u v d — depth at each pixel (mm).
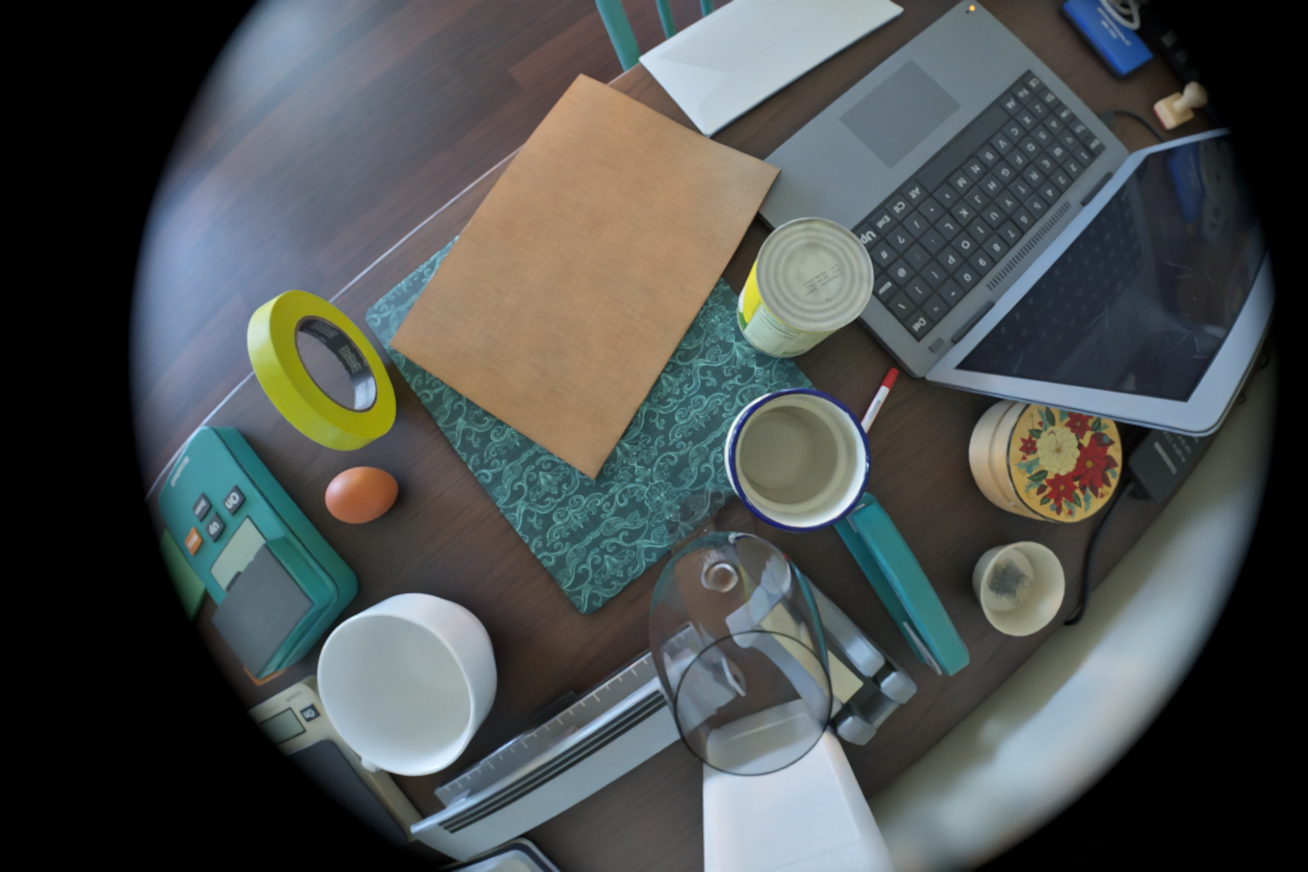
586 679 380
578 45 1252
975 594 382
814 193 416
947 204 415
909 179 419
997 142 423
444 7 1267
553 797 311
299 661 376
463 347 404
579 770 310
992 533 396
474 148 1214
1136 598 370
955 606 389
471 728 298
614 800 368
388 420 373
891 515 398
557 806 315
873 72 431
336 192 1199
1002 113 426
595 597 385
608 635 384
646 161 426
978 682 382
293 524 370
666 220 419
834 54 446
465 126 1222
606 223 418
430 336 405
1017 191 417
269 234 1185
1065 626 408
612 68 1244
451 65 1244
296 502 393
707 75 437
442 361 403
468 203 425
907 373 412
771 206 414
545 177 422
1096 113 444
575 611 386
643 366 404
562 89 1236
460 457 400
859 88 429
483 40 1253
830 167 419
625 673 365
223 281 1169
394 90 1235
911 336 403
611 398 401
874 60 446
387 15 1265
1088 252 356
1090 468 341
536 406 399
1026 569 389
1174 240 288
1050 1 461
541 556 389
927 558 394
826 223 323
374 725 319
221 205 1195
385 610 308
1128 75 452
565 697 366
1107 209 381
